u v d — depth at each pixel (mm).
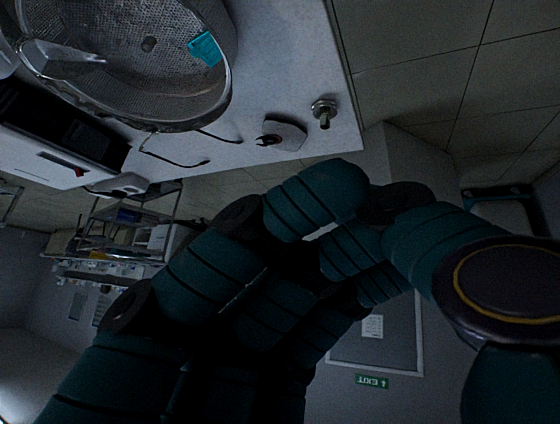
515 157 1420
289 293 97
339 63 260
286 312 96
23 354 3831
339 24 750
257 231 83
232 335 90
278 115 362
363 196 81
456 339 2243
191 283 76
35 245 5996
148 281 82
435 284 58
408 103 1088
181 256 83
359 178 78
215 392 76
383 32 763
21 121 297
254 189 2324
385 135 1183
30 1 168
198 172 580
